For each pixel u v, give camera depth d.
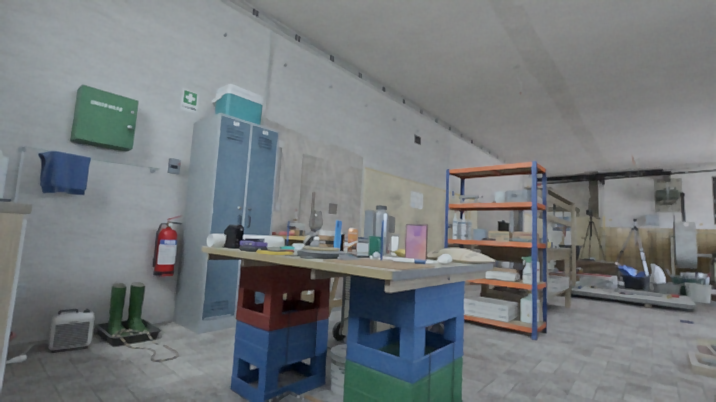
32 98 2.373
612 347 2.903
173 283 3.034
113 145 2.603
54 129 2.457
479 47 4.271
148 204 2.901
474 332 3.159
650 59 4.346
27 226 2.337
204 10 3.317
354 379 1.281
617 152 8.621
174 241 2.898
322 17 3.835
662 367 2.468
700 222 9.213
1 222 1.206
